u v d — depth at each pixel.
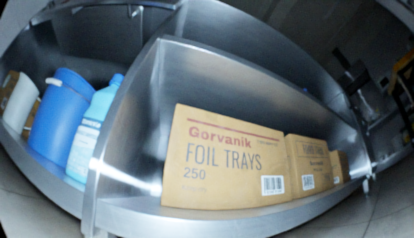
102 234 0.088
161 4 0.320
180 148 0.295
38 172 0.055
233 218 0.153
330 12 1.727
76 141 0.161
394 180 0.266
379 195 0.280
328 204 0.210
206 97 0.448
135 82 0.196
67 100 0.211
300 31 2.444
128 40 0.495
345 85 2.062
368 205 0.279
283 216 0.167
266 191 0.326
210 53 0.308
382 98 1.285
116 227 0.092
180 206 0.236
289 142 0.488
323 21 2.024
